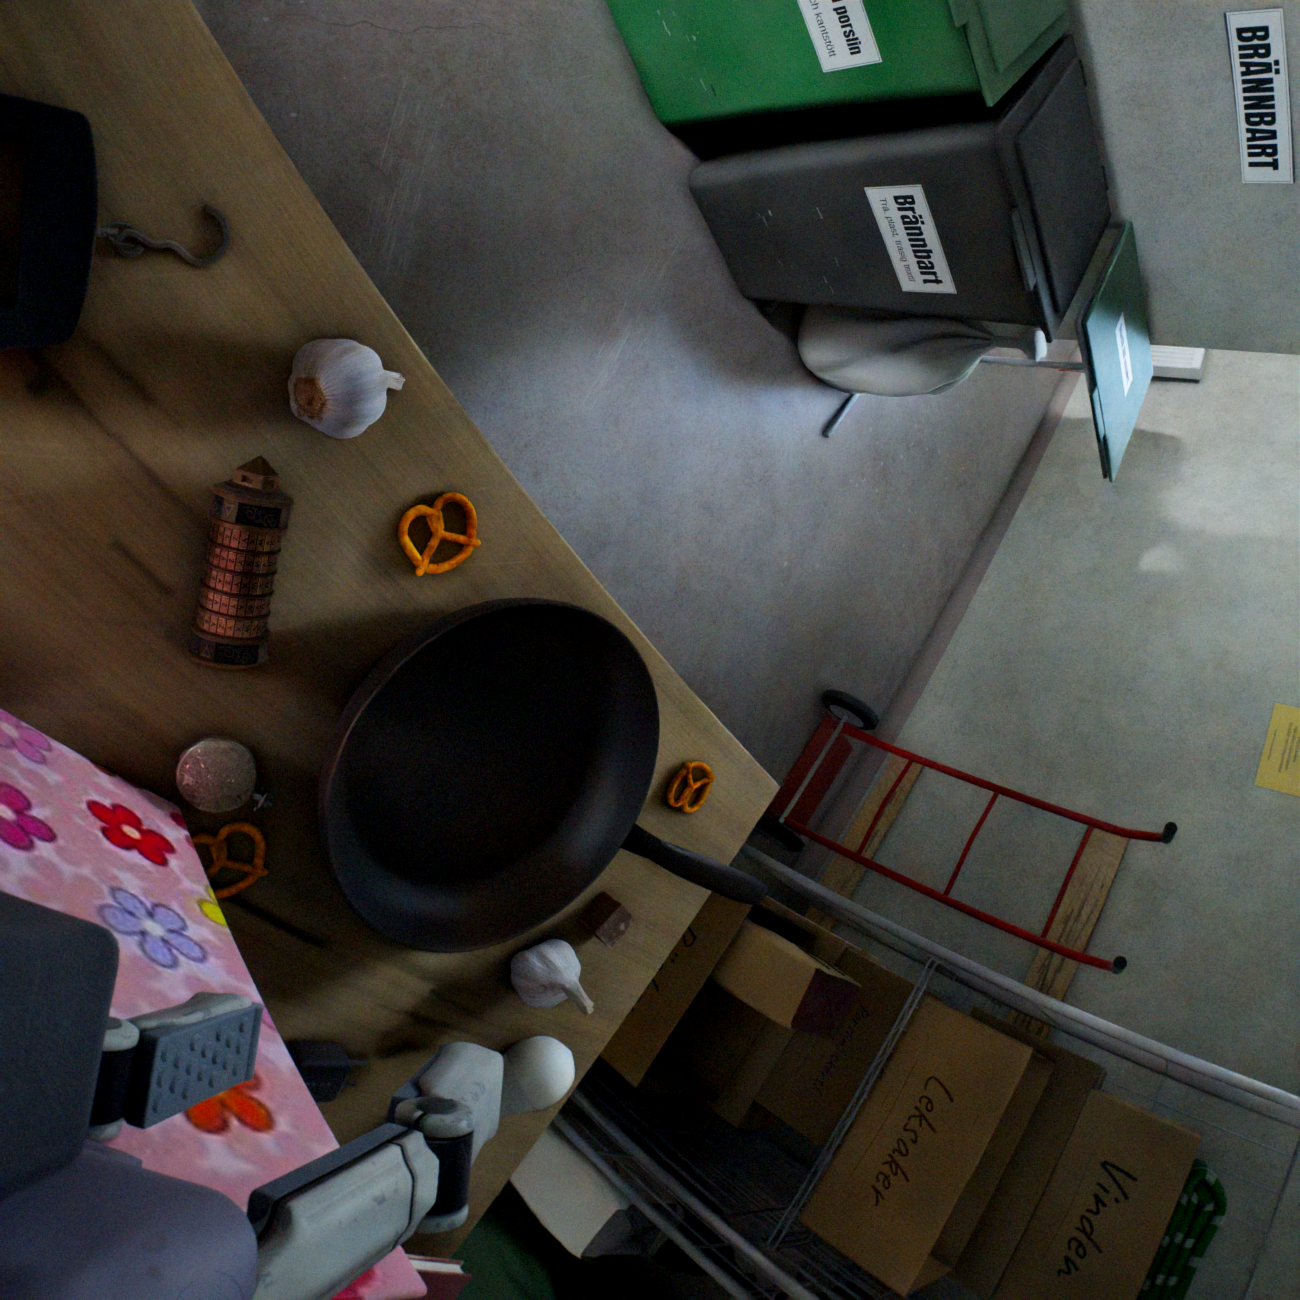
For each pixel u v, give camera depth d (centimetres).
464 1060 10.6
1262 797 196.2
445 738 46.6
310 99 111.3
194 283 33.9
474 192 137.4
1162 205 174.7
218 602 32.9
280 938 37.5
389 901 42.2
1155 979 170.3
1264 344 182.2
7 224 26.6
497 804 49.8
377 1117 41.6
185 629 34.2
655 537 180.6
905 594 275.4
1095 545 295.7
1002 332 231.9
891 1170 104.3
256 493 34.2
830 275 171.9
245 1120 16.0
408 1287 13.5
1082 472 328.0
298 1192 5.5
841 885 225.2
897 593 270.8
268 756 37.7
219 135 33.9
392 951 43.5
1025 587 294.0
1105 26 153.5
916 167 137.7
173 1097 8.2
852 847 234.6
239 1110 16.3
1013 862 213.1
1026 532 315.1
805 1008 139.8
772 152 164.3
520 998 51.8
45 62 26.8
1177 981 167.5
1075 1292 100.2
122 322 31.2
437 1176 7.4
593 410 163.9
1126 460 322.8
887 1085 116.9
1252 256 169.1
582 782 55.8
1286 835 184.6
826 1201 103.0
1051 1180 118.5
